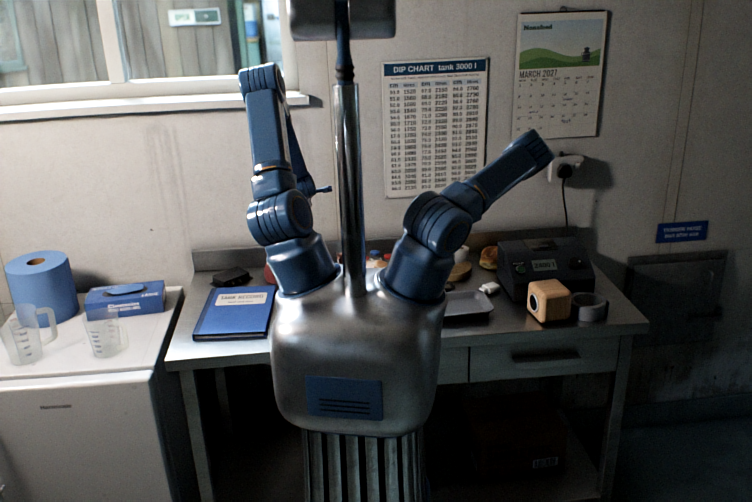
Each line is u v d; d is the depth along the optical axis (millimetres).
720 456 2778
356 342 1388
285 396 1472
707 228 2625
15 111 2162
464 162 2411
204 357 1919
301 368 1424
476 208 1458
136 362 1997
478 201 1452
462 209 1430
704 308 2740
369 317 1414
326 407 1449
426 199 1435
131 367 1980
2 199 2298
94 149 2265
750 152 2517
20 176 2274
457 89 2305
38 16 5783
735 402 2970
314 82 2252
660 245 2633
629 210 2560
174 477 2152
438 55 2260
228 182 2357
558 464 2460
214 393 2691
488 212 2504
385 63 2247
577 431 2939
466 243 2505
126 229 2387
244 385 2691
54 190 2305
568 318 2035
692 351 2851
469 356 2047
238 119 2275
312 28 1268
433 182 2429
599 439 2907
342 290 1510
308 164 2360
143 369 1986
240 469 2511
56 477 2030
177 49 6030
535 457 2428
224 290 2251
